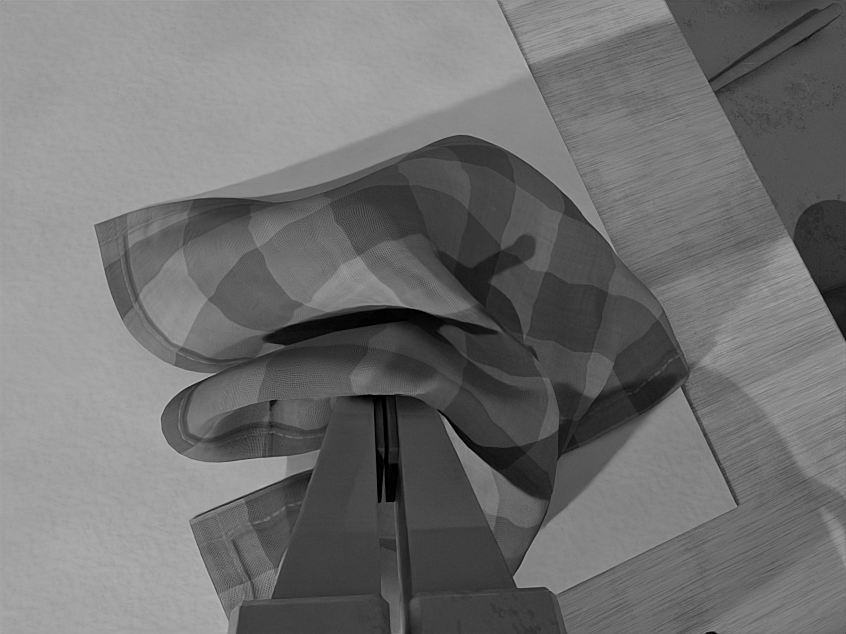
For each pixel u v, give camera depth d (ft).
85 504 0.603
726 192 0.759
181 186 0.684
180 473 0.619
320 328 0.572
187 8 0.733
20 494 0.599
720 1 1.598
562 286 0.658
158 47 0.718
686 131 0.772
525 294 0.649
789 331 0.727
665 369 0.673
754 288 0.734
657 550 0.655
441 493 0.373
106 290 0.651
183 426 0.470
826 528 0.679
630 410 0.671
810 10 1.623
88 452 0.614
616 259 0.678
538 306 0.652
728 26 1.583
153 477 0.615
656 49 0.794
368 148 0.718
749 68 1.513
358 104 0.729
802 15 1.616
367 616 0.296
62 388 0.625
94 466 0.612
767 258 0.745
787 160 1.514
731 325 0.721
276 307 0.507
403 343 0.454
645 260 0.727
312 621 0.292
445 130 0.734
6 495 0.598
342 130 0.720
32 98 0.688
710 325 0.718
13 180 0.666
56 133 0.683
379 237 0.459
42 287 0.644
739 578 0.657
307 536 0.342
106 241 0.655
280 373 0.438
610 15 0.798
